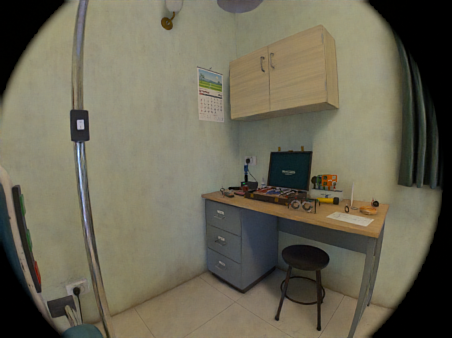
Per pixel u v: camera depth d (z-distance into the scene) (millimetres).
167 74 1445
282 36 1558
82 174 506
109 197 1221
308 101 1214
